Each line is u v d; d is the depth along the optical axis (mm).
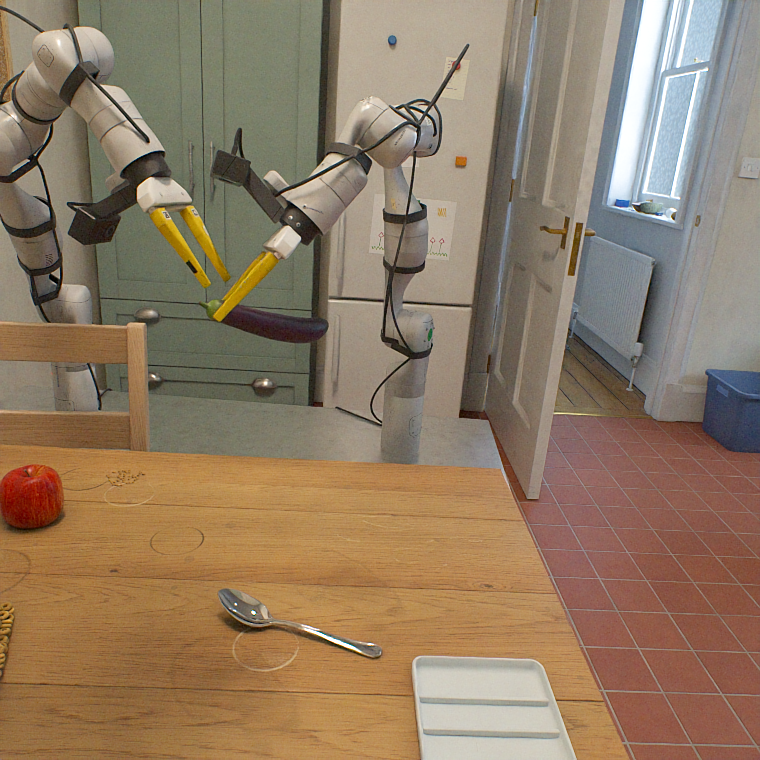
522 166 2839
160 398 1741
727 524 2442
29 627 671
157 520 870
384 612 729
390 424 1505
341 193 944
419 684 631
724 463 2945
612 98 4501
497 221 3012
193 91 2251
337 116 2251
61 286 1446
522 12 2719
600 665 1716
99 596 722
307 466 1042
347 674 641
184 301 2499
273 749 557
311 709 599
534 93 2731
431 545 858
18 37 1892
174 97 2263
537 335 2537
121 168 916
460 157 2295
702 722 1563
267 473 1011
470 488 1010
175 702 596
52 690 599
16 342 1234
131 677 619
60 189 2217
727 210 3043
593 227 4723
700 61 3713
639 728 1534
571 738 588
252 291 2493
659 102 4161
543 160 2528
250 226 2419
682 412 3364
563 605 1935
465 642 694
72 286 1453
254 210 2400
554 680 652
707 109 3257
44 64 885
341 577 783
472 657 652
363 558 821
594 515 2437
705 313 3210
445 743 571
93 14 2164
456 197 2353
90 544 810
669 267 3572
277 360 2590
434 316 2501
